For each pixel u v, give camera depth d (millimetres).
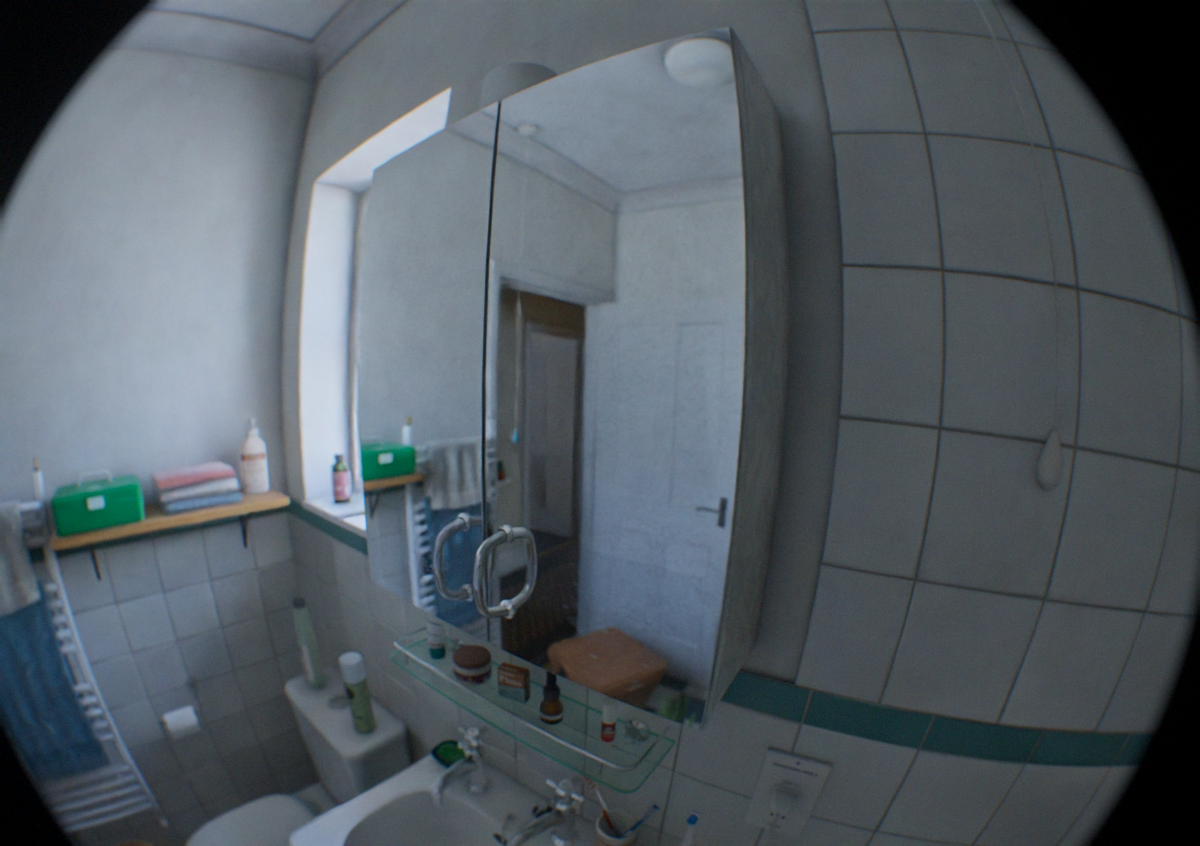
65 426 671
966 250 315
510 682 639
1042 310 279
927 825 366
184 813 867
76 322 654
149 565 887
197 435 995
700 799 555
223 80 771
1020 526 317
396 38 766
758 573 441
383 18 788
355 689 879
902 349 371
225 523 1078
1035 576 308
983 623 342
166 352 887
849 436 413
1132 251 193
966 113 273
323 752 944
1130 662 223
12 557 487
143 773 782
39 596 543
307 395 1122
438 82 692
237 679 1103
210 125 802
